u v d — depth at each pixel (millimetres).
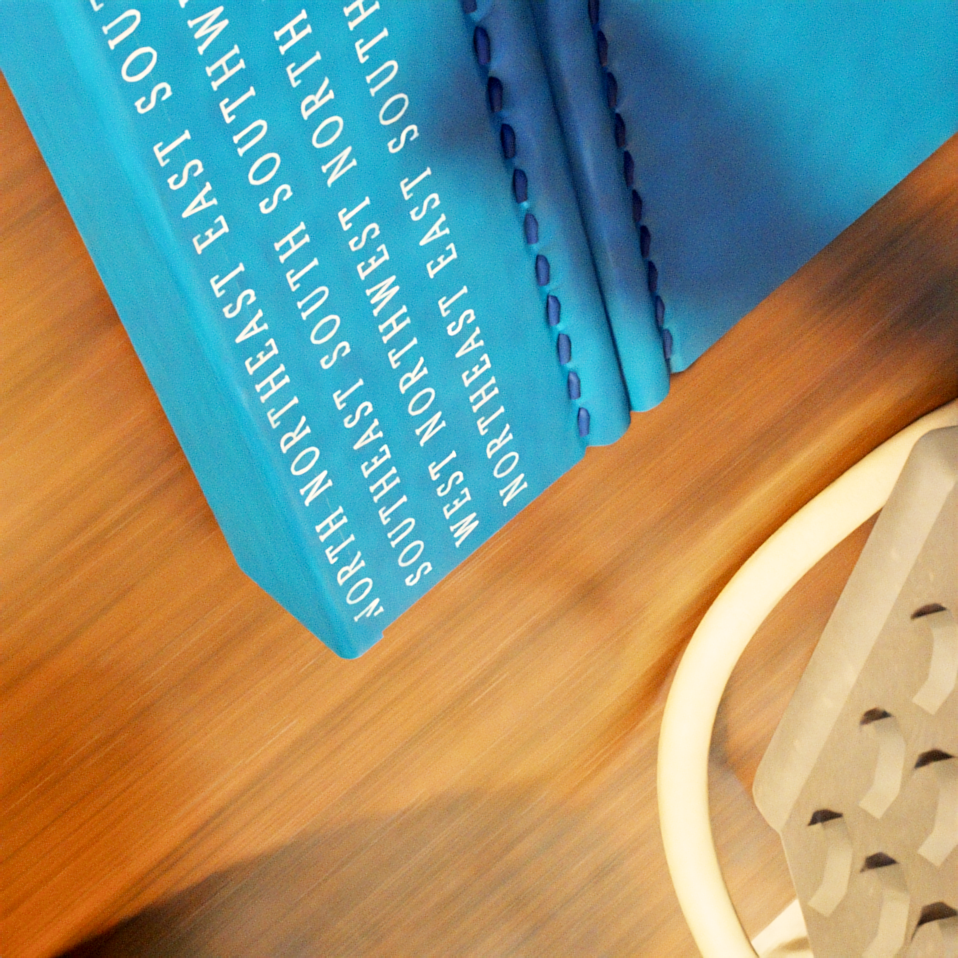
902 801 77
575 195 230
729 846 371
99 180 201
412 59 207
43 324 223
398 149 212
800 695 86
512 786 320
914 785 76
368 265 217
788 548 326
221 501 243
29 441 229
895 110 259
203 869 284
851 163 259
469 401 237
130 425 237
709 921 336
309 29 197
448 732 303
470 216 223
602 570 307
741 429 311
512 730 313
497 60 214
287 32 196
